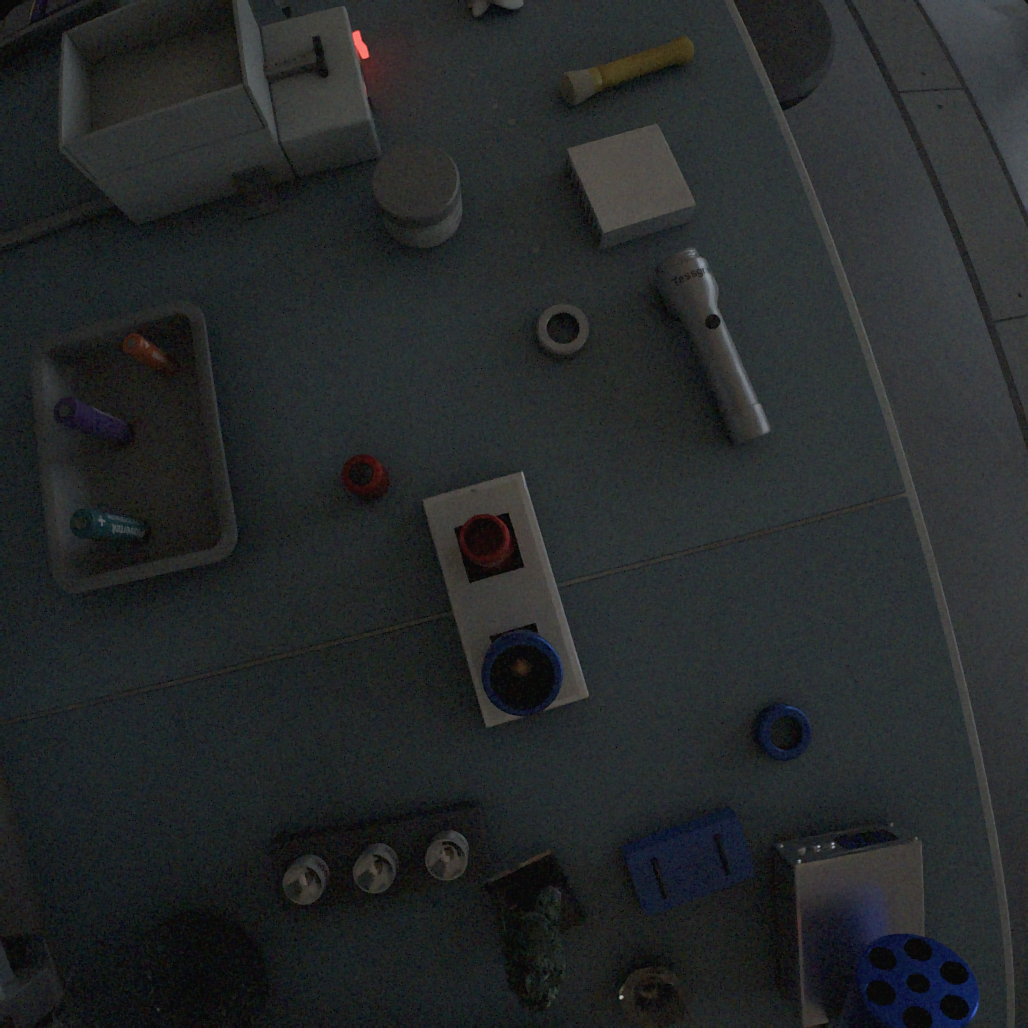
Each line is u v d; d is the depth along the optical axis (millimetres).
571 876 407
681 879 392
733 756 416
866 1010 300
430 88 456
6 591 416
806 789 414
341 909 402
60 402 361
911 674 423
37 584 417
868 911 369
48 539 390
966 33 1348
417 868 390
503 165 451
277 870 388
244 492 425
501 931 402
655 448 434
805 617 425
